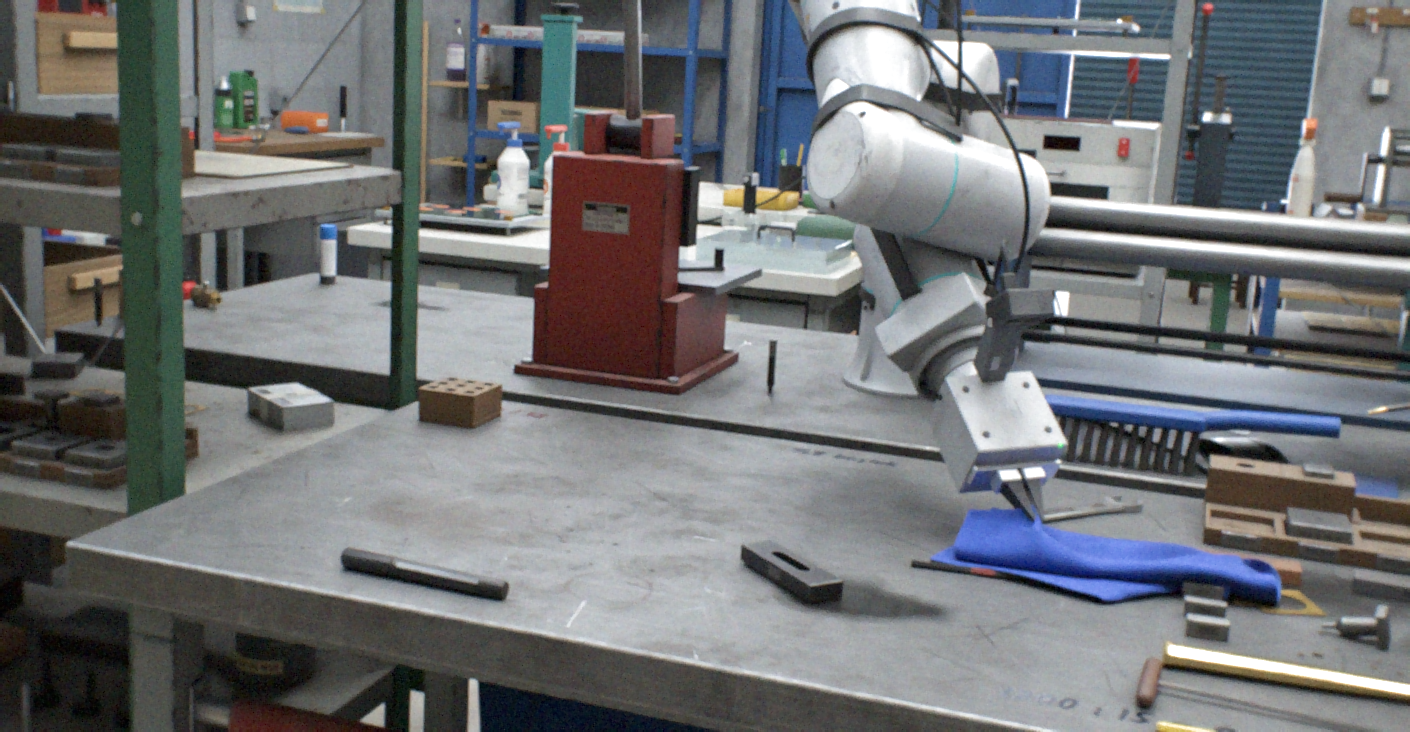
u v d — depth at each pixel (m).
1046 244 1.652
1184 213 1.640
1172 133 3.049
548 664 1.032
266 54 6.179
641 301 1.771
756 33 6.266
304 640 1.147
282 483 1.336
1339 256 1.563
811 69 1.380
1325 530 1.284
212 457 1.511
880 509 1.356
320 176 1.546
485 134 6.218
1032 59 6.061
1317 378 1.702
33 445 1.421
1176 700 0.978
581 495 1.348
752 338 2.142
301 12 6.380
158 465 1.304
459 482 1.367
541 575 1.140
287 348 1.902
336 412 1.716
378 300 2.281
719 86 6.315
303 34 6.411
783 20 6.375
